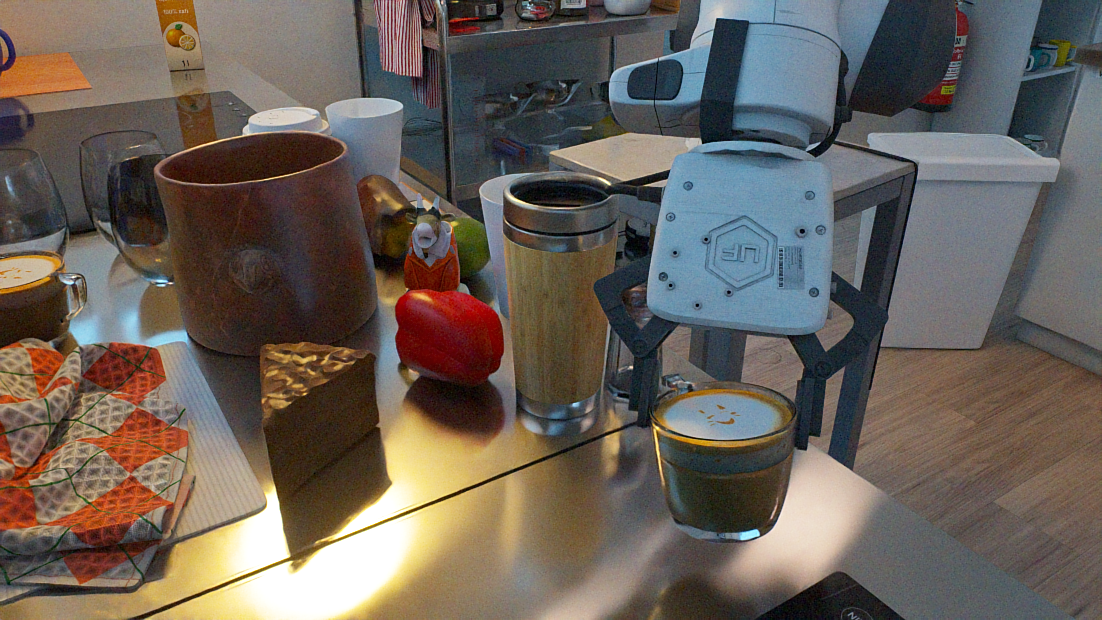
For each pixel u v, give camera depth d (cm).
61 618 47.1
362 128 96.1
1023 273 292.2
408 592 49.0
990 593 49.3
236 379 69.1
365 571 50.4
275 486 54.9
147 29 196.9
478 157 215.1
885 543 52.9
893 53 53.9
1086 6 356.5
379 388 68.1
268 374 57.2
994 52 348.8
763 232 46.7
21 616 47.2
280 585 49.4
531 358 62.2
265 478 58.0
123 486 55.2
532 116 251.1
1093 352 232.7
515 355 63.9
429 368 65.3
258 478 58.0
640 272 50.2
